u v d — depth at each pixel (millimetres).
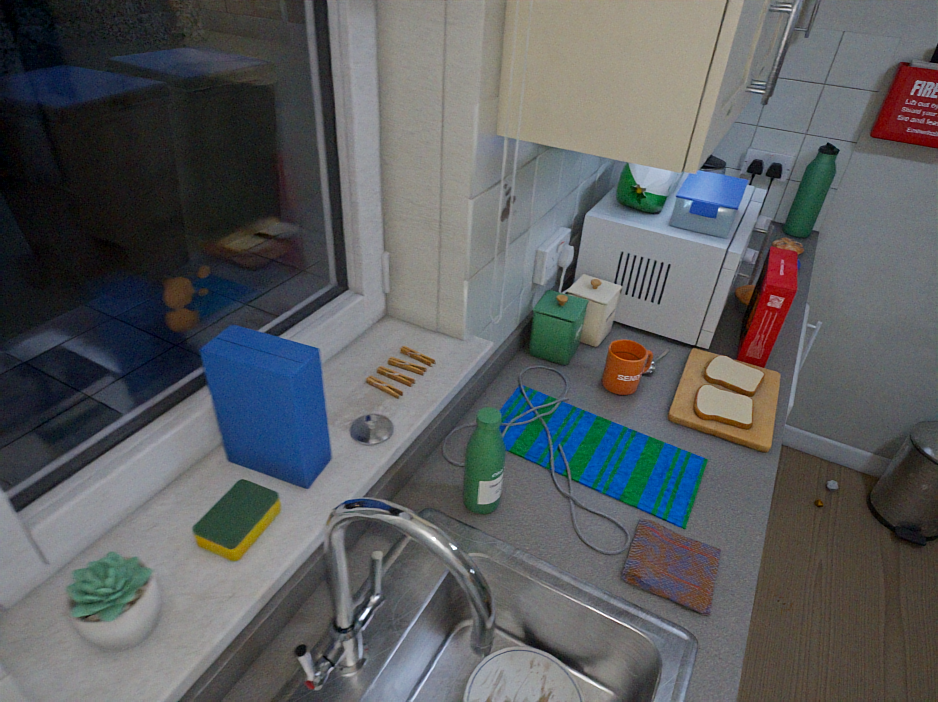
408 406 998
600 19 832
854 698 1722
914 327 2105
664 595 926
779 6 1017
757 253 1675
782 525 2211
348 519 624
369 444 918
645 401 1310
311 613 883
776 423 1273
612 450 1178
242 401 789
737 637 885
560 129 935
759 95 1983
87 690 620
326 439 860
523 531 1019
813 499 2319
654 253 1400
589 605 913
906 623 1919
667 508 1068
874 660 1816
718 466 1163
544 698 952
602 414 1269
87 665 640
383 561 954
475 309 1156
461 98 913
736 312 1632
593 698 961
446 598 977
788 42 1094
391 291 1181
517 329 1404
